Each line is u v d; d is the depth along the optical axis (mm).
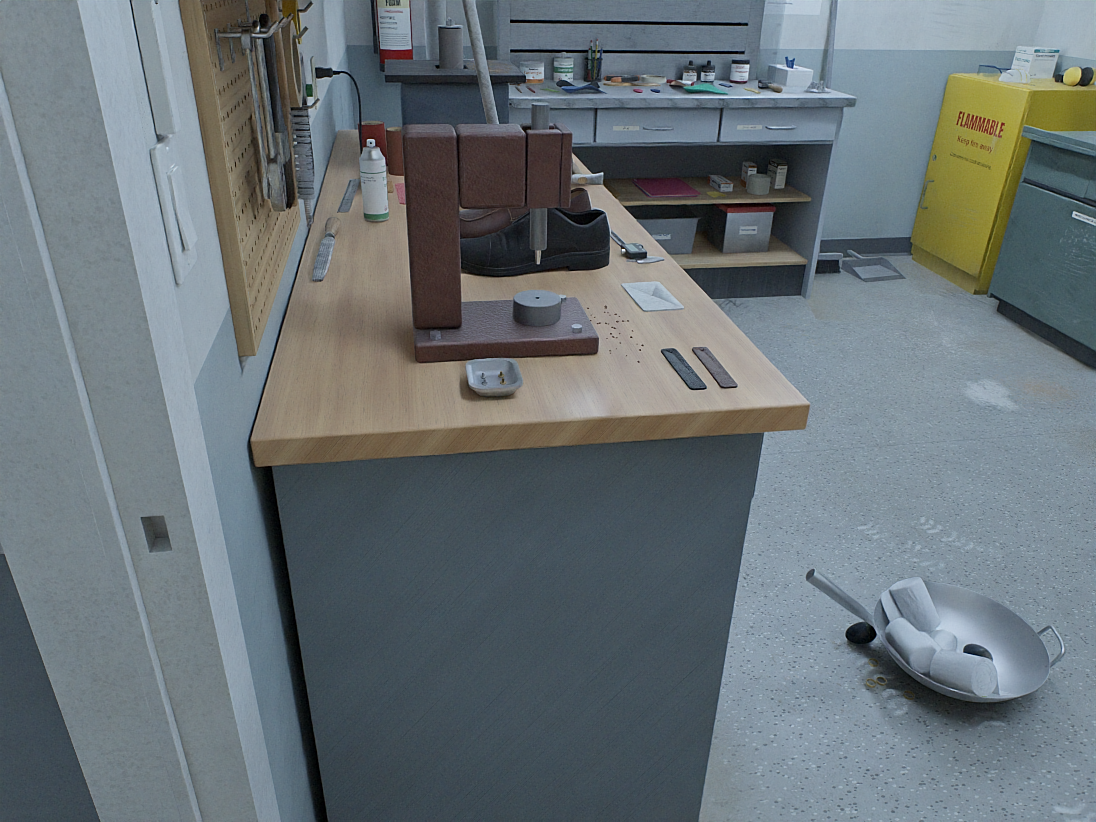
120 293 581
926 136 4330
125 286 579
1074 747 1706
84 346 594
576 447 1068
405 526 1081
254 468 1009
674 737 1365
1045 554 2271
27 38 501
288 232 1286
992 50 4175
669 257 1595
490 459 1054
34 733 1023
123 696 748
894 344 3522
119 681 739
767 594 2101
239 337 943
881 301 3976
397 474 1042
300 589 1099
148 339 599
